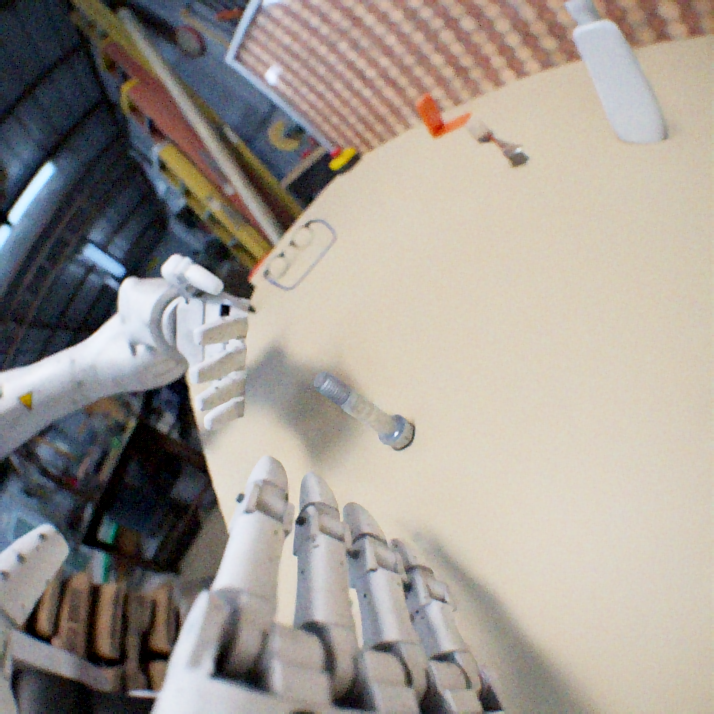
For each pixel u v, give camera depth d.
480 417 0.174
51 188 3.106
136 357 0.342
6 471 5.262
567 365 0.150
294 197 3.081
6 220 1.333
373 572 0.084
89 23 1.233
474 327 0.215
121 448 1.505
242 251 2.635
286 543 0.221
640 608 0.067
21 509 4.086
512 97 0.419
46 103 1.917
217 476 0.367
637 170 0.165
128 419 1.906
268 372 0.427
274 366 0.423
